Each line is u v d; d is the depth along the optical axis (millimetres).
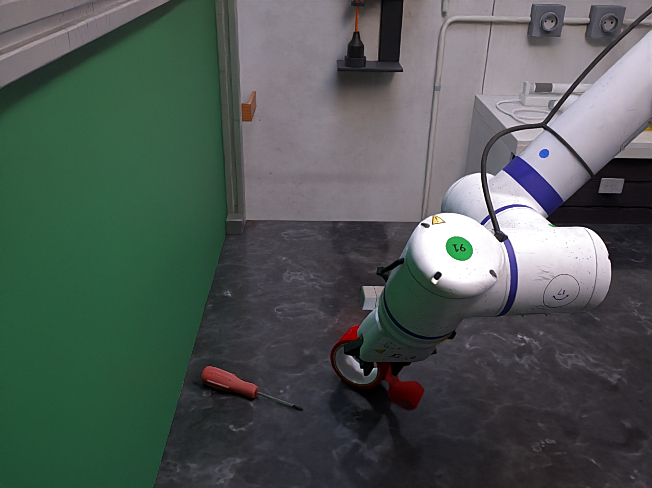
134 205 693
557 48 1821
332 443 864
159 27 798
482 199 792
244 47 1808
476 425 901
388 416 914
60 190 488
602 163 774
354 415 914
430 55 1826
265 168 1981
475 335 1100
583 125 759
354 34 1709
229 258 1334
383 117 1910
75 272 521
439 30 1794
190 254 1019
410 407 932
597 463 841
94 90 562
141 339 727
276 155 1961
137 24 698
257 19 1773
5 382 403
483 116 1785
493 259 643
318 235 1441
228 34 1280
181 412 912
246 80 1852
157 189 796
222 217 1382
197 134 1070
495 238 667
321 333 1096
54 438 481
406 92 1875
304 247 1386
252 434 876
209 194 1203
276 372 998
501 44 1814
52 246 474
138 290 713
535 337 1098
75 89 517
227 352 1042
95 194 568
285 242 1406
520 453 854
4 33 335
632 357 1053
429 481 808
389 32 1783
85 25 430
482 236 656
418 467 828
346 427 892
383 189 2019
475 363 1029
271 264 1314
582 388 978
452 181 2010
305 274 1279
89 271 554
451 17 1763
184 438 866
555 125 784
